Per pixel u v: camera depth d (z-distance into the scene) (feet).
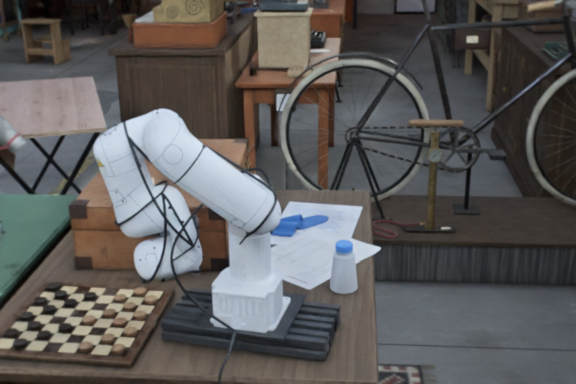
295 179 15.517
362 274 5.950
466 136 11.688
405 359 9.417
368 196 7.510
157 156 4.199
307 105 21.088
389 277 11.337
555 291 11.004
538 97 13.691
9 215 7.319
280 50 13.844
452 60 26.742
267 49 13.856
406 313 10.461
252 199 4.391
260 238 4.837
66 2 38.849
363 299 5.579
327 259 6.200
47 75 25.069
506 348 9.621
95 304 5.465
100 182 6.379
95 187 6.268
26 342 4.954
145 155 4.413
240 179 4.356
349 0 32.971
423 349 9.622
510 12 19.511
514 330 10.024
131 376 4.728
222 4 13.854
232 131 13.797
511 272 11.159
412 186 15.075
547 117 12.991
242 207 4.381
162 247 4.717
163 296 5.566
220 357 4.888
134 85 13.122
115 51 12.863
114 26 32.547
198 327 4.934
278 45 13.816
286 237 6.612
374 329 5.189
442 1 31.377
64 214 7.330
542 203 12.362
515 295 10.905
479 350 9.589
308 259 6.203
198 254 4.766
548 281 11.162
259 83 12.876
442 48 28.898
